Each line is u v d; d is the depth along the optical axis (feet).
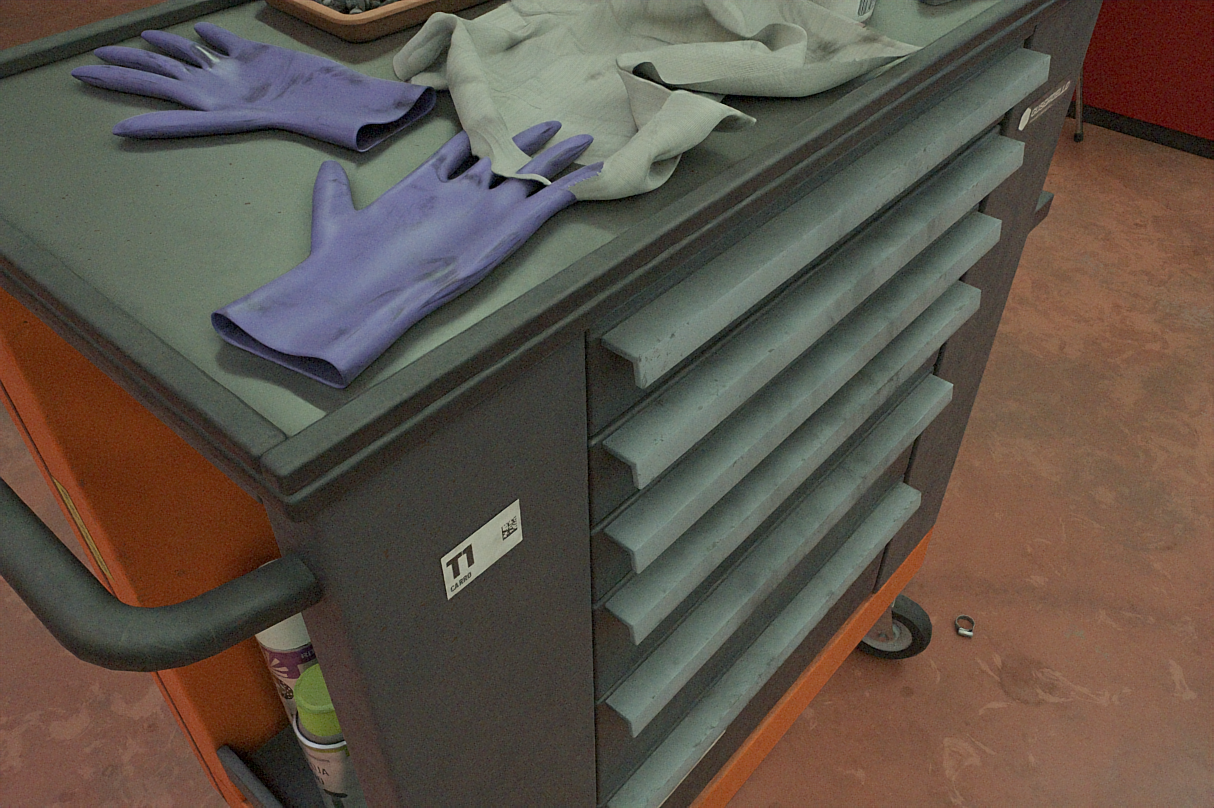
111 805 4.112
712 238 1.648
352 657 1.442
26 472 5.576
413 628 1.511
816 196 1.899
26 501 5.409
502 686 1.821
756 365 1.882
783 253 1.756
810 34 2.120
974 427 5.820
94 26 2.167
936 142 2.080
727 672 2.885
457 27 1.867
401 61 1.967
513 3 2.315
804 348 2.005
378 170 1.753
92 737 4.345
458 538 1.496
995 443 5.717
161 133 1.824
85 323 1.367
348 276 1.478
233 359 1.354
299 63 2.015
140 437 2.355
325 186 1.612
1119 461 5.602
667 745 2.712
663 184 1.711
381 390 1.243
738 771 3.482
